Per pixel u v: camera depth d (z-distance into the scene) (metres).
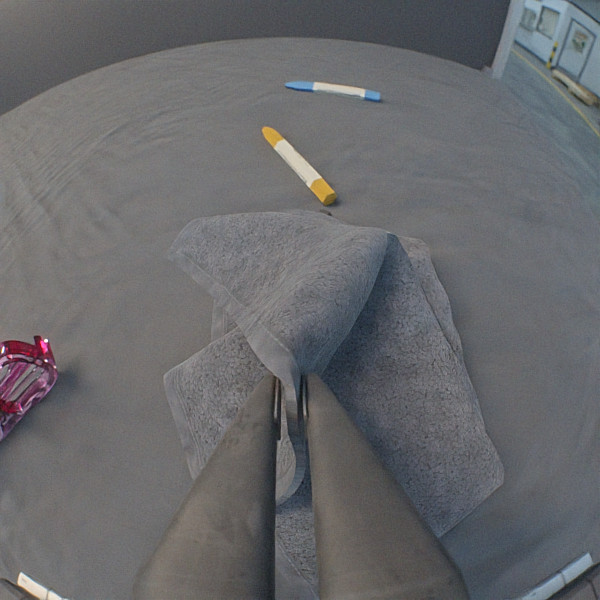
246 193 0.229
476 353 0.168
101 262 0.201
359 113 0.291
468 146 0.272
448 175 0.244
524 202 0.234
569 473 0.123
